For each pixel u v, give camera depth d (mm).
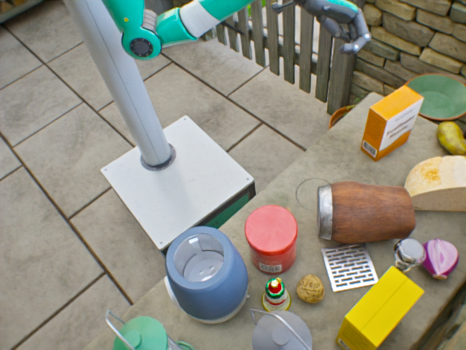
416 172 854
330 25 926
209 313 690
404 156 965
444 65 1502
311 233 874
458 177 802
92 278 1719
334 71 1870
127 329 570
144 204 1550
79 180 2049
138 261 1741
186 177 1604
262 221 766
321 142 1020
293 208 916
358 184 789
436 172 825
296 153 1989
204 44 2602
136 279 1693
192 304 666
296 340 541
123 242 1805
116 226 1860
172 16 955
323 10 883
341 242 805
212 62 2483
